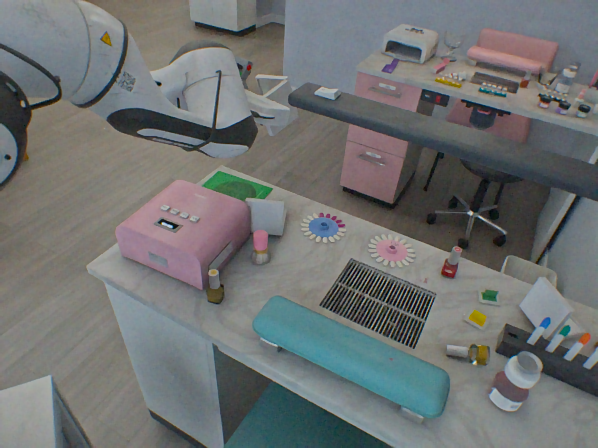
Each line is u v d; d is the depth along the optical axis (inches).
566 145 106.03
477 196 87.23
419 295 39.05
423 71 79.29
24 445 26.42
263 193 47.22
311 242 41.87
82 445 34.37
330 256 40.57
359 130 86.68
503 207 99.68
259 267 38.89
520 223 95.50
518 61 79.34
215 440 49.70
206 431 49.48
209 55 25.41
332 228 43.46
